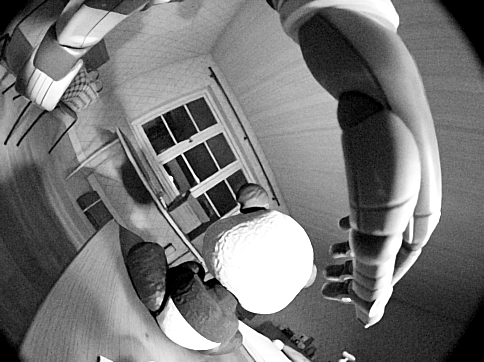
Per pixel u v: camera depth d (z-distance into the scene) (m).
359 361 0.747
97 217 1.173
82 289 0.090
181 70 1.817
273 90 1.616
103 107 1.419
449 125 0.300
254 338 0.444
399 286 1.135
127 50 0.979
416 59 0.301
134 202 1.735
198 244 1.677
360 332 1.187
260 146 2.481
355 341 1.104
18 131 0.326
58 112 0.917
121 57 1.019
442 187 0.500
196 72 1.916
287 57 1.188
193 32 1.256
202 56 1.915
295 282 0.196
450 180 0.409
